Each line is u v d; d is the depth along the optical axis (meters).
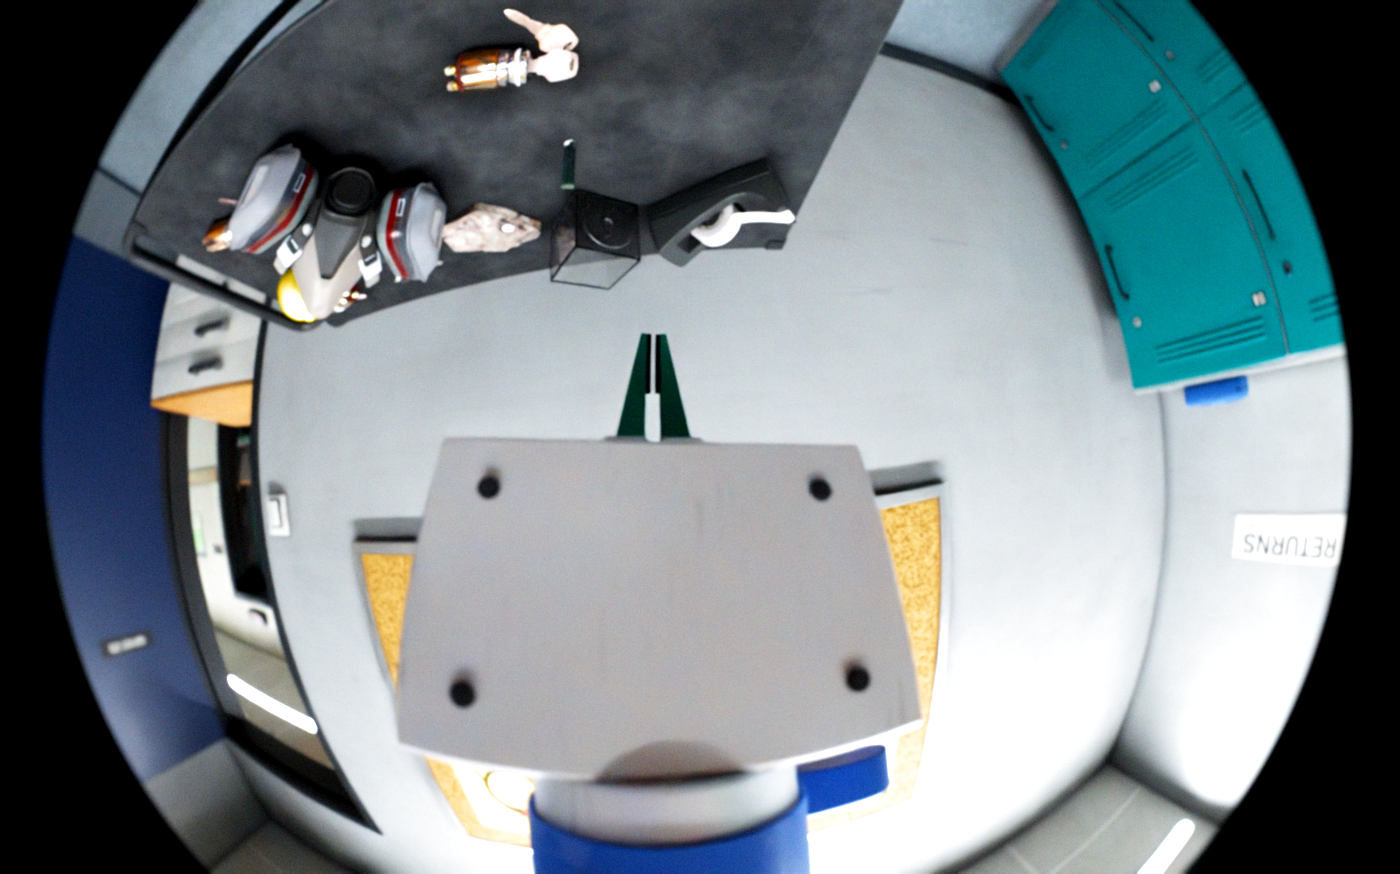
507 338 0.553
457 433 0.538
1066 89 0.414
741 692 0.071
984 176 0.637
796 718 0.068
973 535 0.569
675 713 0.067
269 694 1.206
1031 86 0.520
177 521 0.503
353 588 0.504
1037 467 0.587
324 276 0.214
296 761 0.505
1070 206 0.662
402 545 0.502
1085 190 0.524
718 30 0.176
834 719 0.068
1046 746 0.543
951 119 0.650
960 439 0.580
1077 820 0.397
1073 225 0.655
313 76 0.098
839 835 0.509
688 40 0.184
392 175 0.241
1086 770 0.540
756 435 0.561
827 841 0.507
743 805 0.055
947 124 0.646
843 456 0.111
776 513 0.097
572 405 0.551
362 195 0.203
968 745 0.538
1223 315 0.229
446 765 0.472
